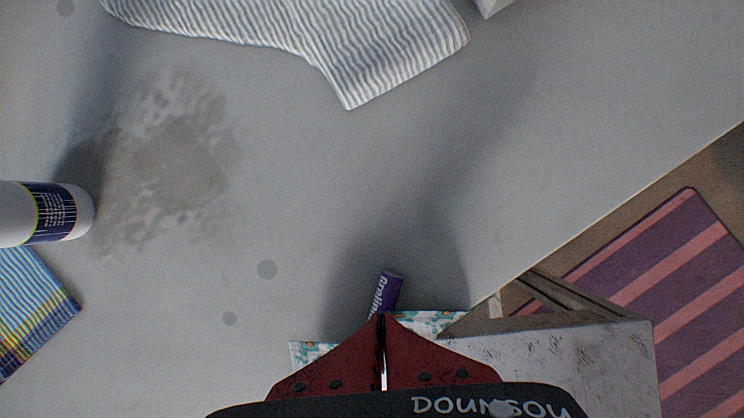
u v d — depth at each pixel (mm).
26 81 215
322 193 202
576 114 190
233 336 209
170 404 214
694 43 184
